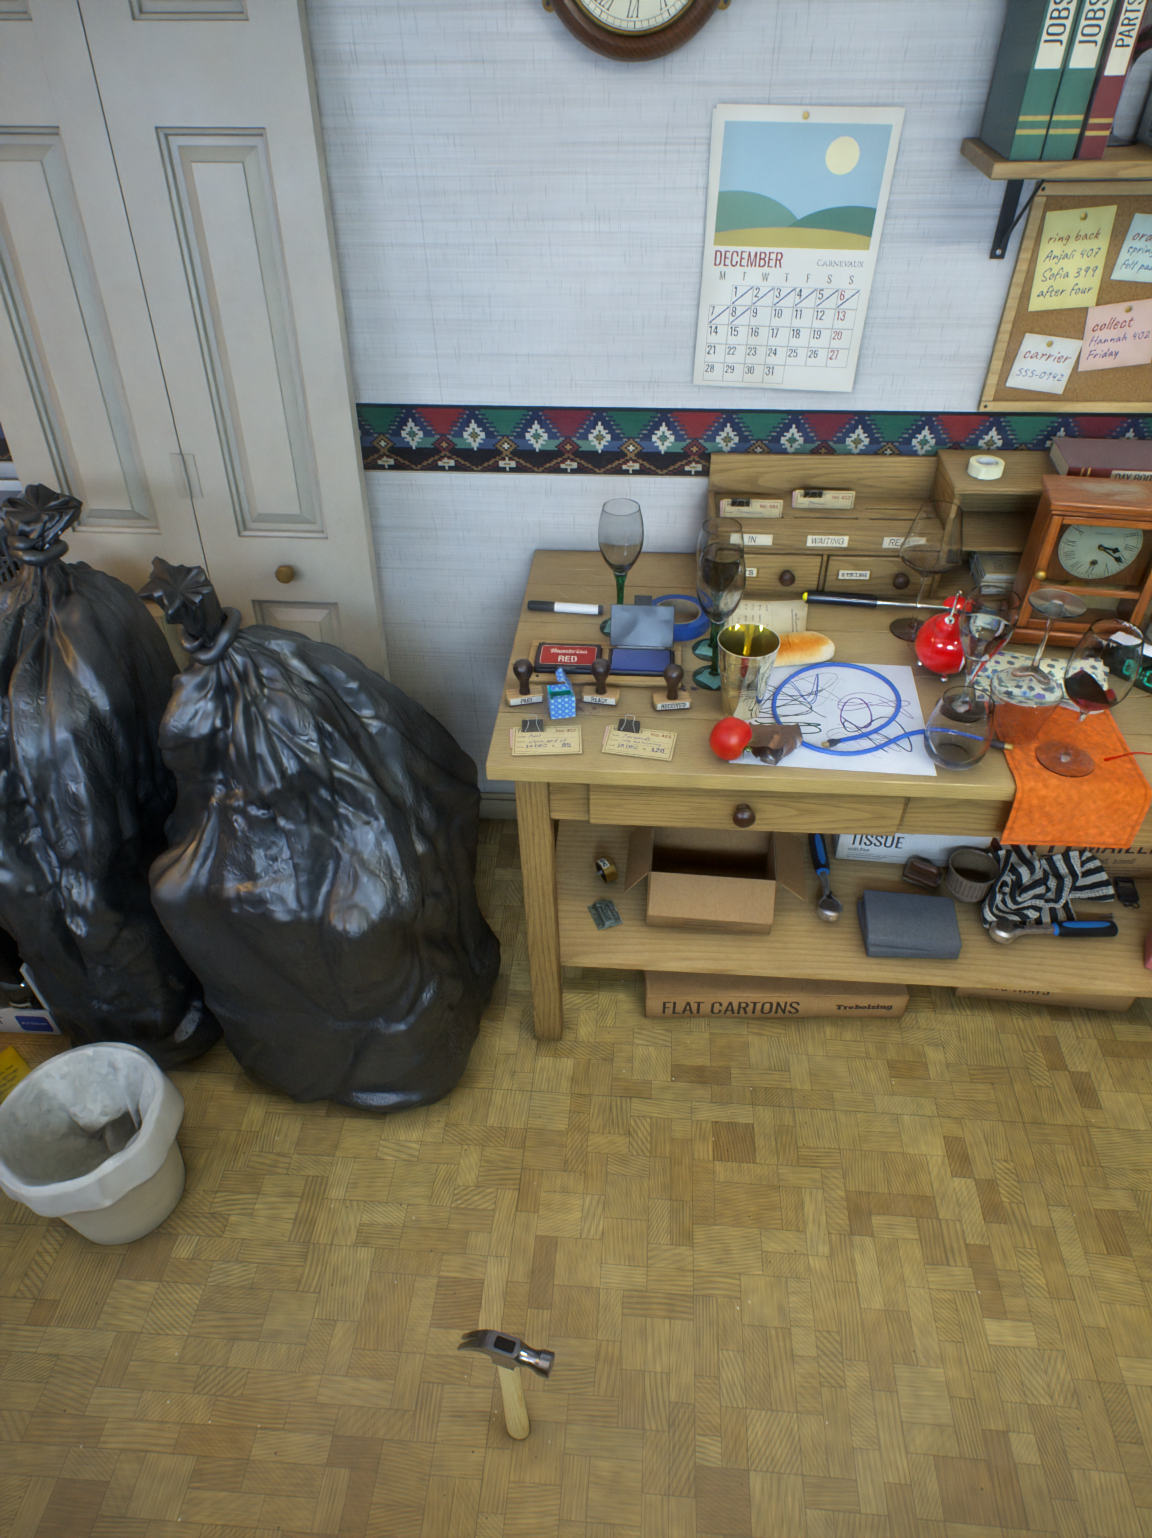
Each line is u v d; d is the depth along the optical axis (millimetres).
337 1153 1769
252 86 1382
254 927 1450
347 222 1565
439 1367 1507
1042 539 1529
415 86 1439
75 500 1510
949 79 1387
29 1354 1531
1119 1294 1575
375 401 1753
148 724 1598
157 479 1701
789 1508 1371
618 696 1525
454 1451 1426
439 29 1393
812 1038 1935
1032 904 1891
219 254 1502
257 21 1342
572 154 1480
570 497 1846
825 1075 1873
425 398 1742
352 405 1622
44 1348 1537
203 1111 1835
